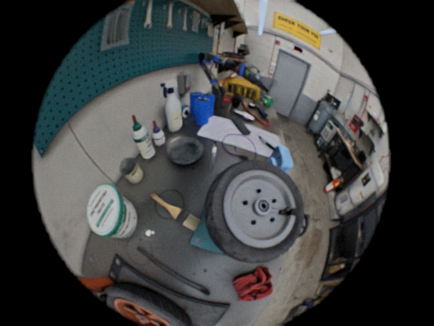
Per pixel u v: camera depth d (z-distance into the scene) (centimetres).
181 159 42.7
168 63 35.9
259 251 13.9
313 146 218.6
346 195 77.5
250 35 149.6
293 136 229.9
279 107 295.6
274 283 15.3
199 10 21.6
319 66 119.3
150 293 9.8
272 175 25.2
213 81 61.5
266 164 26.0
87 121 16.6
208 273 19.9
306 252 72.7
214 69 92.0
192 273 19.5
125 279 11.5
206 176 40.5
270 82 240.4
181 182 38.1
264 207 21.5
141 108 37.4
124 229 20.1
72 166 13.8
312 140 237.9
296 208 19.6
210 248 24.6
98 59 8.6
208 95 56.6
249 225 19.2
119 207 19.8
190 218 29.3
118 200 20.8
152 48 23.2
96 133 21.4
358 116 64.2
